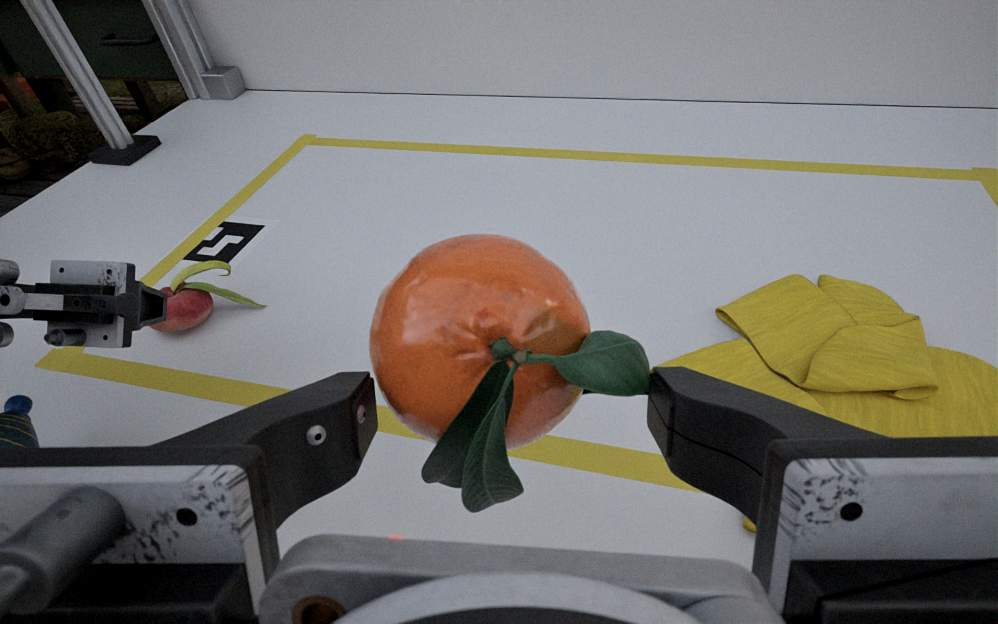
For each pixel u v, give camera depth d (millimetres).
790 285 393
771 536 79
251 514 78
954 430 309
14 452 82
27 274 515
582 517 294
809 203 483
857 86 597
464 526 297
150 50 985
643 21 612
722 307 386
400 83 747
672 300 410
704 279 423
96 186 636
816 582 70
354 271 472
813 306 376
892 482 70
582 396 353
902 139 547
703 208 492
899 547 73
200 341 425
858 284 401
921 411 319
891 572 71
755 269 426
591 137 611
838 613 66
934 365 341
